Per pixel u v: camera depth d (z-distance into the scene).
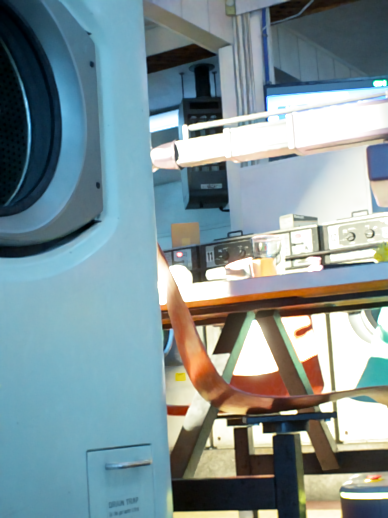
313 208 5.469
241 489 2.156
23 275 1.534
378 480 2.433
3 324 1.477
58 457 1.542
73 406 1.587
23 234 1.535
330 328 4.938
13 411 1.472
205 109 7.924
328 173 5.439
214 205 8.100
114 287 1.716
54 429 1.542
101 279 1.689
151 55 7.195
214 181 7.849
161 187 12.156
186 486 2.207
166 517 1.759
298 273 2.373
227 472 4.952
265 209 5.622
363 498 2.280
